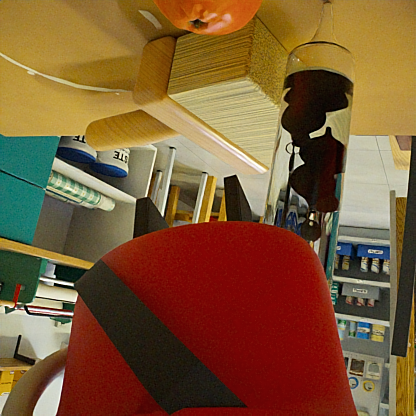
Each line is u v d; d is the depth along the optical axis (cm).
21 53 36.7
